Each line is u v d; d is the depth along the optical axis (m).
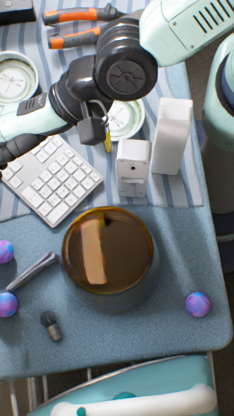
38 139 0.768
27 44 1.038
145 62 0.686
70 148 0.981
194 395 0.793
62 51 1.035
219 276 0.945
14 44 1.038
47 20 1.017
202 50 1.996
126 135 0.981
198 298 0.902
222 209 1.674
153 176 0.982
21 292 0.942
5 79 1.014
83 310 0.934
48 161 0.978
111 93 0.715
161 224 0.964
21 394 1.554
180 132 0.809
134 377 0.869
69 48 1.036
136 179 0.888
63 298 0.939
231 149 1.151
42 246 0.958
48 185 0.974
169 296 0.937
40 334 0.927
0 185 0.980
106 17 1.028
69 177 0.972
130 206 0.971
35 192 0.967
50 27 1.045
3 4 1.013
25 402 1.597
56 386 1.756
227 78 1.058
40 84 1.021
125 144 0.782
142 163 0.790
